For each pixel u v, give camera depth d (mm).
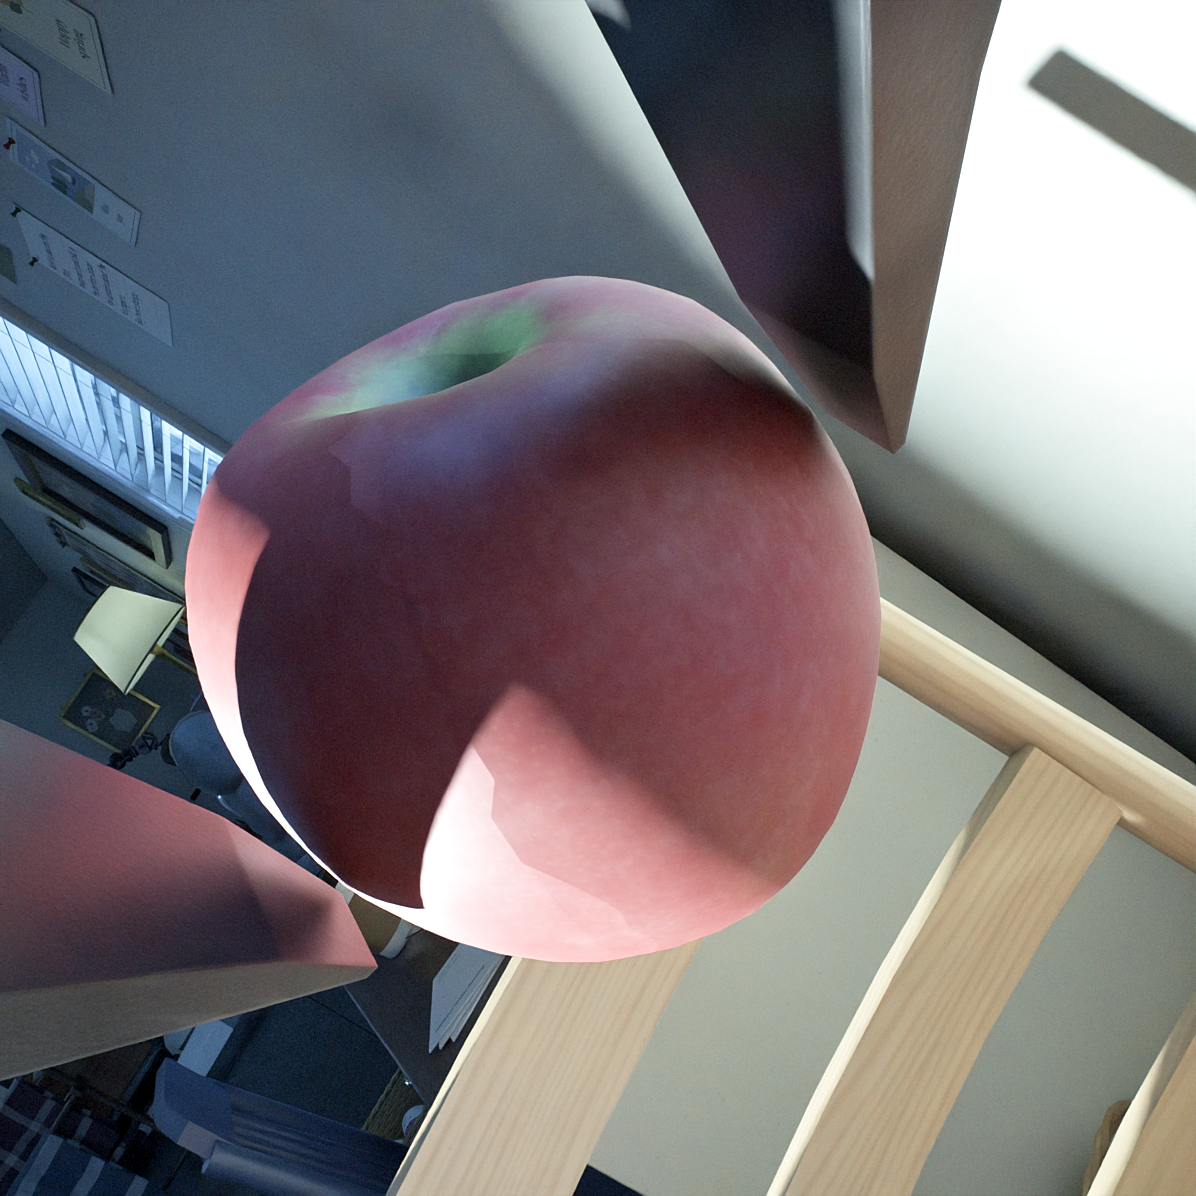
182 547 3353
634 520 95
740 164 91
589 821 99
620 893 105
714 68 84
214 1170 953
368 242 1111
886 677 530
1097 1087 1036
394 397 123
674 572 95
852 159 77
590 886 104
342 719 98
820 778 109
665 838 102
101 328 1824
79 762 103
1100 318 709
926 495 994
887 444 110
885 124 74
